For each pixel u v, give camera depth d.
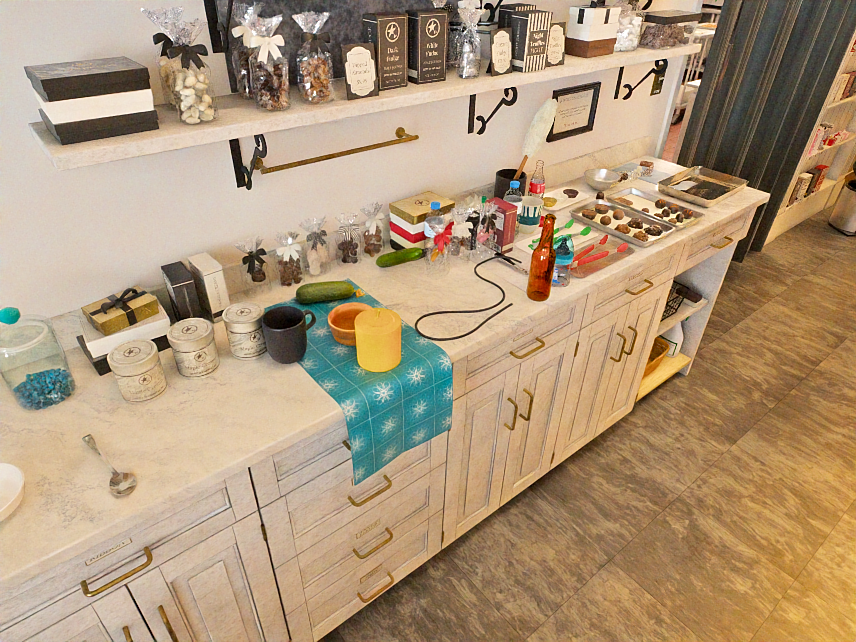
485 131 1.748
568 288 1.482
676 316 2.266
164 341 1.223
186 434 1.034
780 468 2.152
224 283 1.290
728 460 2.179
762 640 1.627
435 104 1.577
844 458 2.200
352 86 1.184
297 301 1.401
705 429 2.313
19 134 1.016
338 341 1.255
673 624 1.659
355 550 1.411
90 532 0.865
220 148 1.256
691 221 1.784
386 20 1.191
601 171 2.086
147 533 0.977
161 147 0.971
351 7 1.289
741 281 3.303
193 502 1.002
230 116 1.074
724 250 2.242
